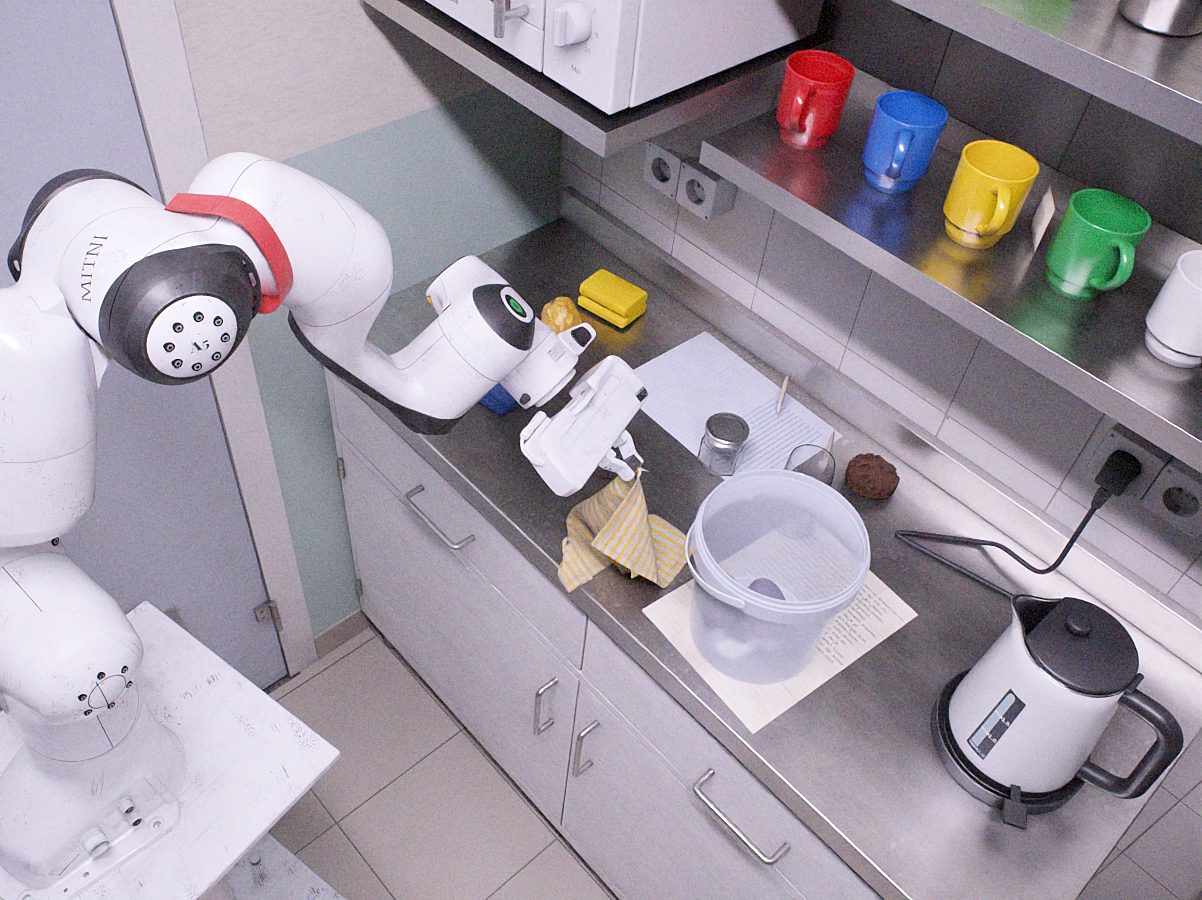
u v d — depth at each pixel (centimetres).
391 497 175.1
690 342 169.2
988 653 117.0
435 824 203.1
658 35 109.0
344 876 194.9
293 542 196.6
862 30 128.7
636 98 112.5
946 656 131.9
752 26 119.3
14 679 83.6
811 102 118.7
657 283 178.2
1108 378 100.1
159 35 122.1
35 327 74.6
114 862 108.3
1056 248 106.2
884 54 128.0
